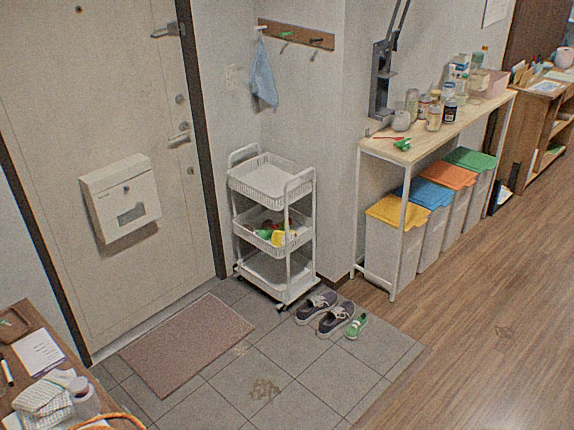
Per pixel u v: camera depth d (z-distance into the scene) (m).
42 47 1.794
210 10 2.176
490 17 2.912
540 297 2.764
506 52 3.264
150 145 2.293
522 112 3.316
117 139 2.158
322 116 2.324
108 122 2.096
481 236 3.226
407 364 2.428
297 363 2.455
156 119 2.261
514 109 3.345
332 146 2.364
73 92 1.939
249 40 2.399
